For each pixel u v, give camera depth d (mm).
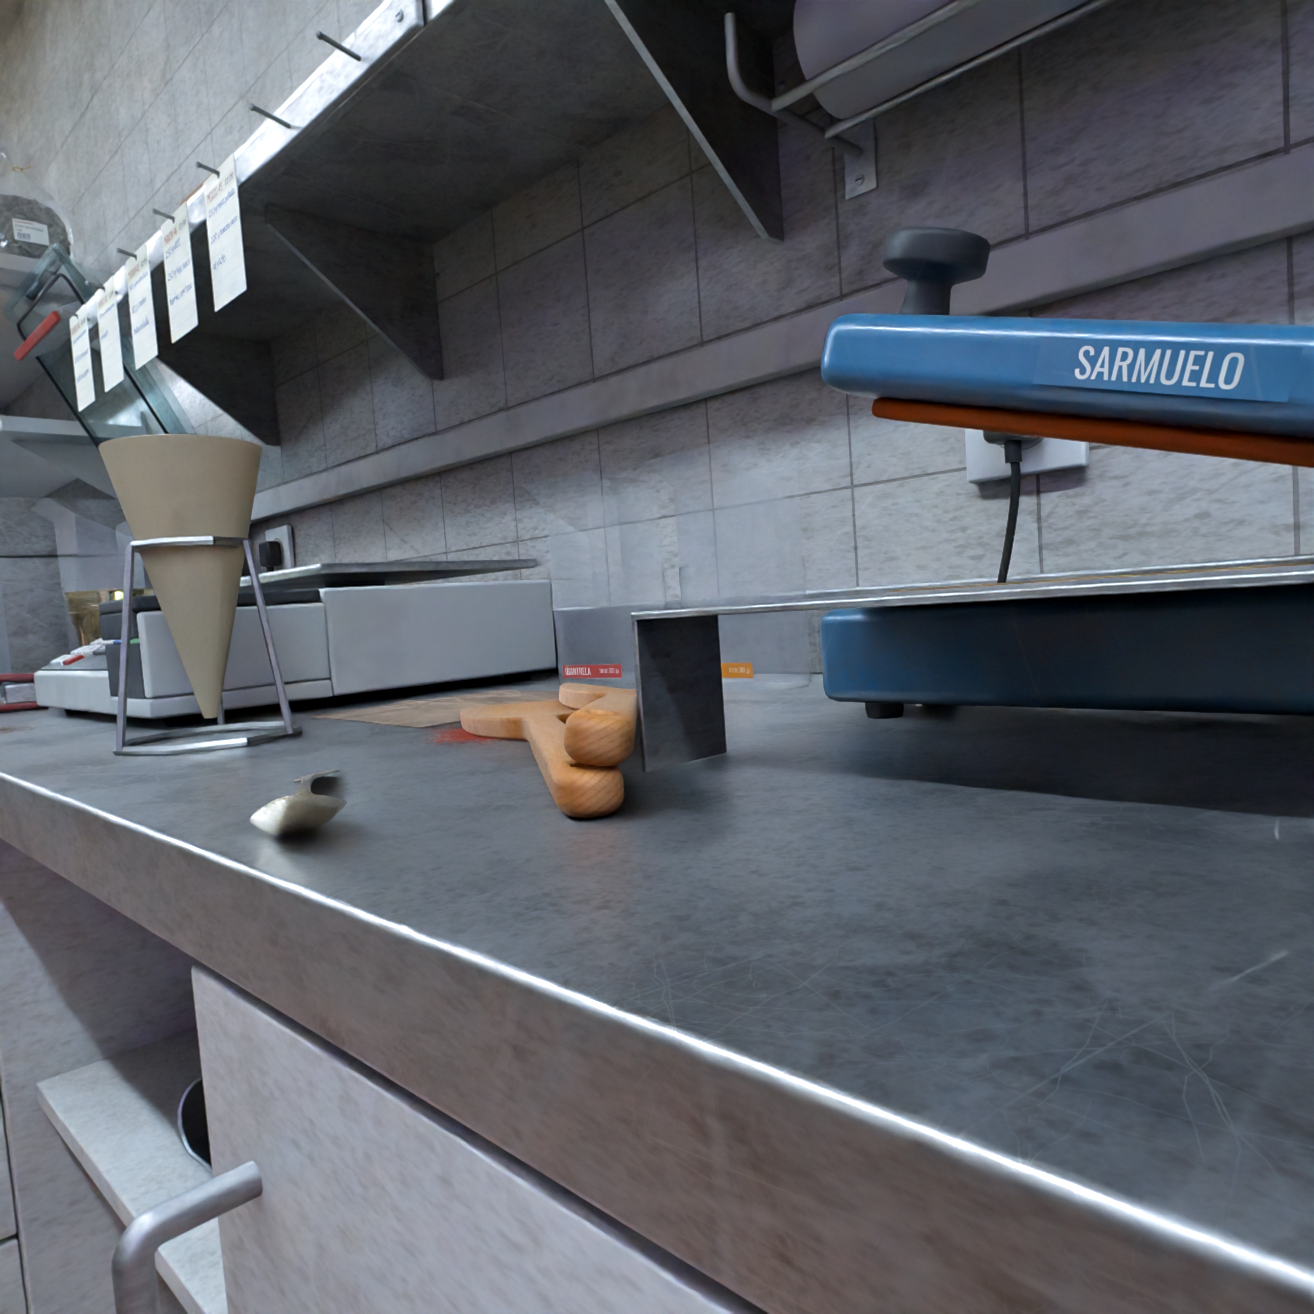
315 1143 260
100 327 1192
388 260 1086
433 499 1183
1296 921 175
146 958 807
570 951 186
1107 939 173
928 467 702
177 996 824
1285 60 526
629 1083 156
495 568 917
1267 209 520
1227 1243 94
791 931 188
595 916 206
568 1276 179
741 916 199
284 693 586
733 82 609
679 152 843
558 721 452
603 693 497
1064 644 409
